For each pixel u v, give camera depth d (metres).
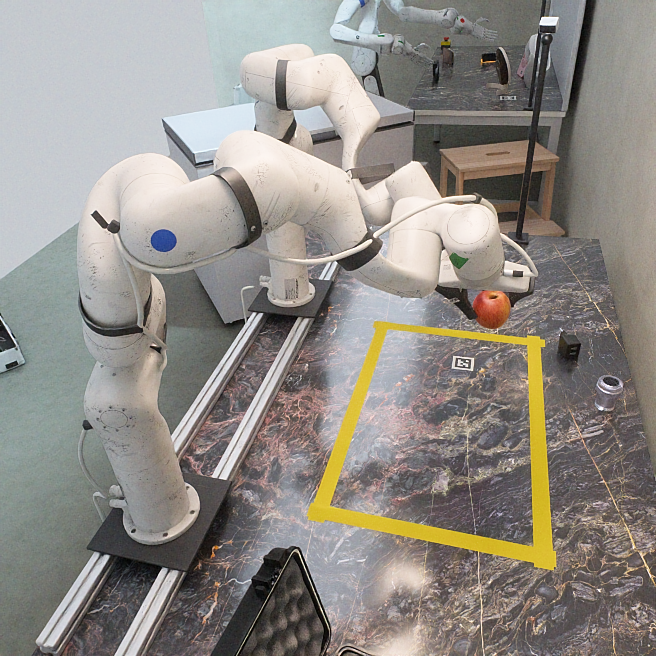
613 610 0.843
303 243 1.438
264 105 1.235
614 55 2.132
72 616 0.852
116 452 0.838
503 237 0.851
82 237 0.682
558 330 1.404
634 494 1.005
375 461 1.099
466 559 0.922
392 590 0.887
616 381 1.152
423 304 1.532
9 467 2.143
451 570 0.909
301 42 5.556
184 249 0.620
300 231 1.410
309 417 1.207
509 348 1.358
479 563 0.916
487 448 1.110
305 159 0.695
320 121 2.560
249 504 1.035
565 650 0.801
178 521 0.952
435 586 0.888
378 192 1.096
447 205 0.786
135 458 0.845
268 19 5.513
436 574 0.905
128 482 0.876
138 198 0.598
